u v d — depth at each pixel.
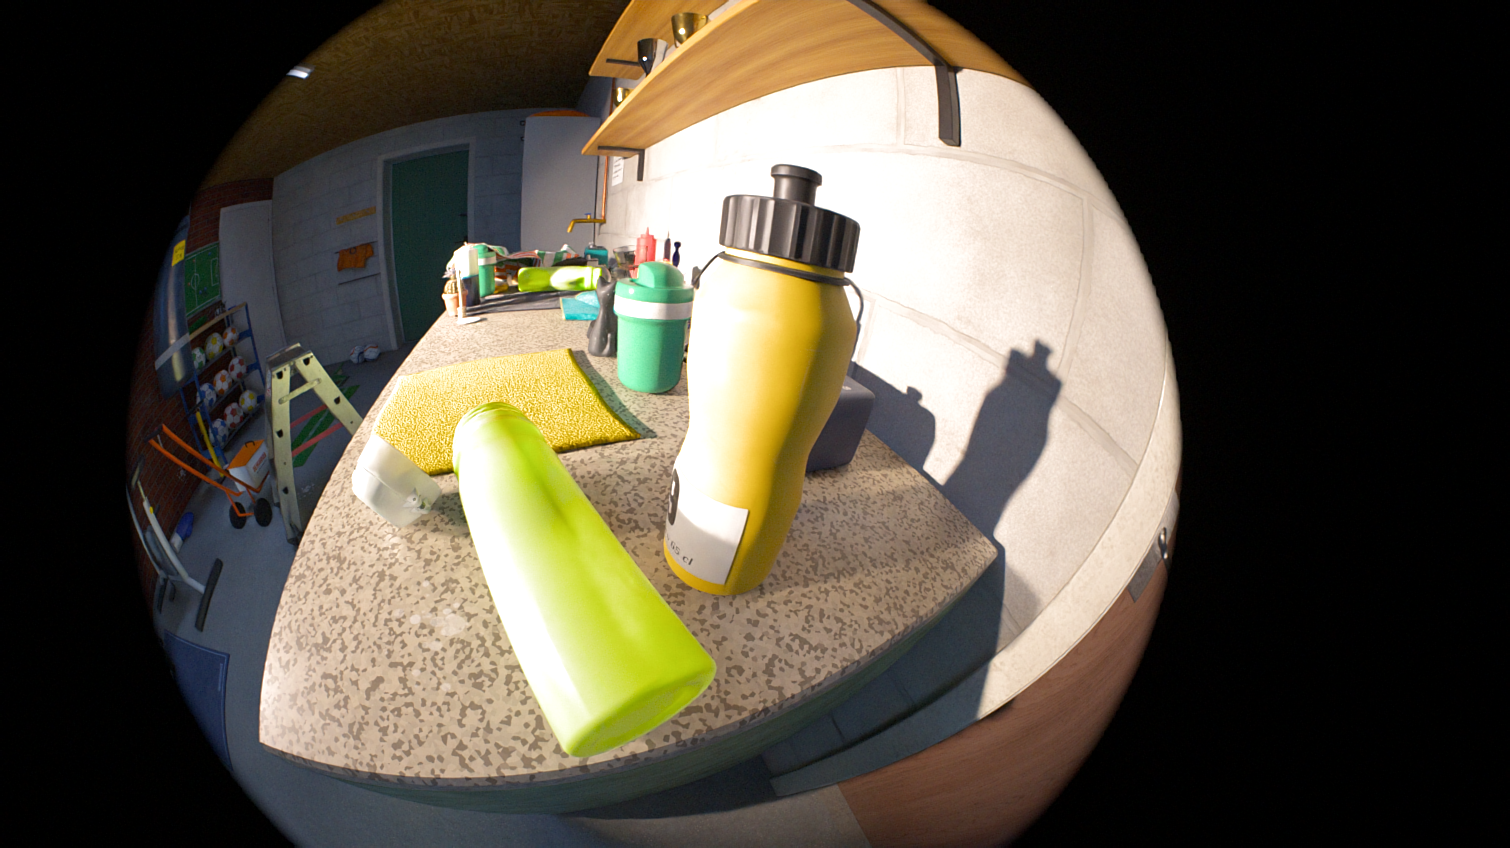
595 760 0.126
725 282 0.129
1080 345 0.143
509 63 1.260
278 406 0.901
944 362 0.305
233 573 0.833
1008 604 0.233
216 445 1.313
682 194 0.814
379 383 2.475
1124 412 0.103
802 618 0.196
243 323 1.664
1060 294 0.150
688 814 0.617
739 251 0.124
